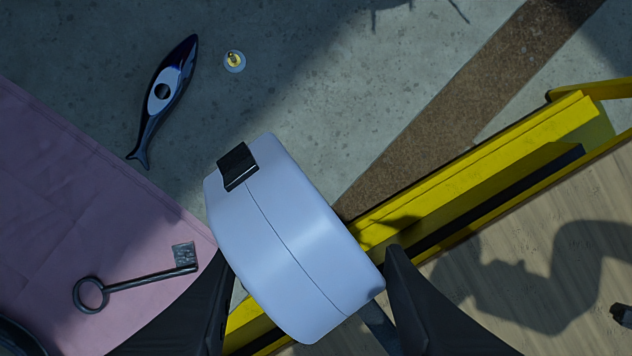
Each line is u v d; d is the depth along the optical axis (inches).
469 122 42.41
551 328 24.45
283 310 5.01
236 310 36.07
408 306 4.94
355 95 19.53
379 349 23.68
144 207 19.19
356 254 5.03
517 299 24.09
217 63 18.87
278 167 5.40
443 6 19.47
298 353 23.30
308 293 5.03
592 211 23.95
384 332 7.11
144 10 18.39
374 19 19.26
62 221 18.94
